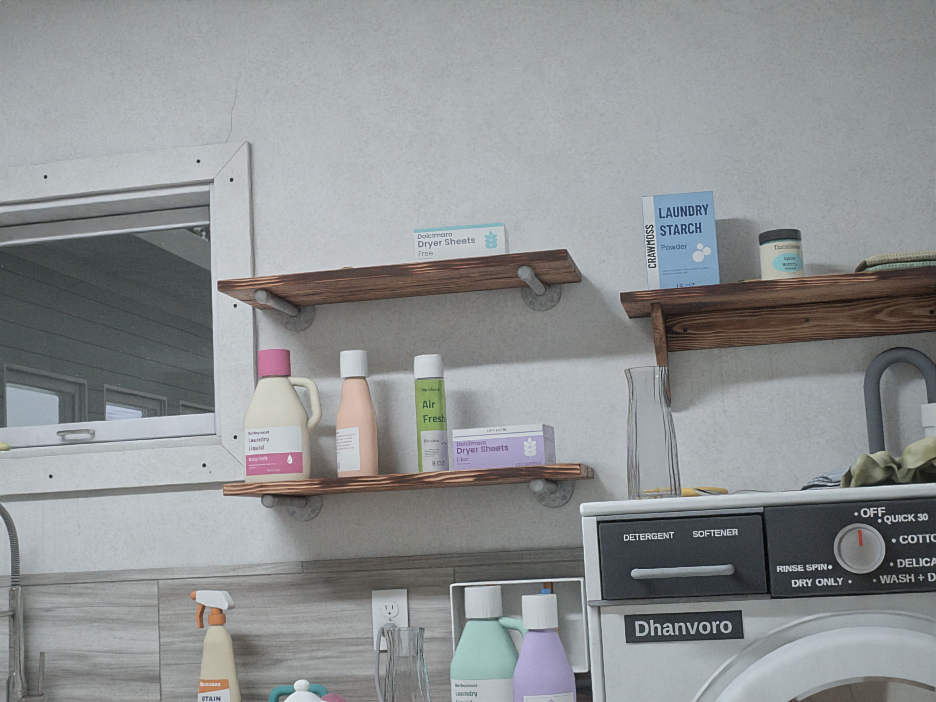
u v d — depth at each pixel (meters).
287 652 2.627
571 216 2.630
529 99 2.675
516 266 2.418
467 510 2.601
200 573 2.681
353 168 2.731
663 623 1.721
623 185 2.617
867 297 2.472
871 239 2.511
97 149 2.851
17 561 2.710
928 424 2.399
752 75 2.593
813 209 2.539
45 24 2.912
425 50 2.731
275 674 2.626
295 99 2.775
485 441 2.437
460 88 2.707
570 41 2.673
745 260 2.553
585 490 2.560
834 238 2.525
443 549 2.601
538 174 2.653
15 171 2.861
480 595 2.259
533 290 2.564
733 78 2.599
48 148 2.874
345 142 2.742
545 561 2.550
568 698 2.066
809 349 2.509
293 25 2.796
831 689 1.619
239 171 2.759
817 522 1.687
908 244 2.497
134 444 2.754
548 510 2.570
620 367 2.575
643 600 1.726
